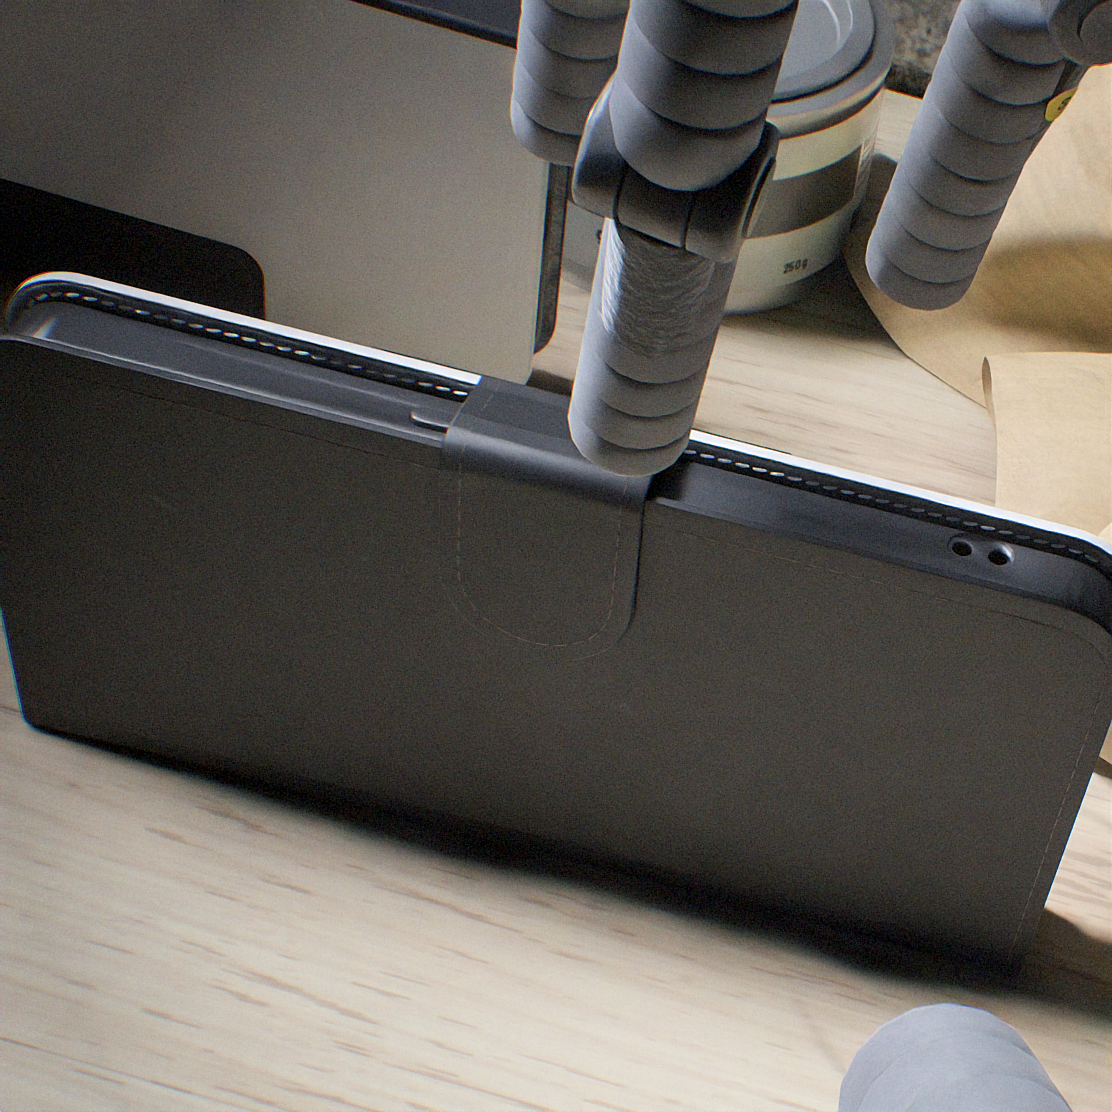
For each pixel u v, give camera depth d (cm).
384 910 32.9
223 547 30.3
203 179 38.7
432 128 36.9
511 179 37.4
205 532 30.1
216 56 36.7
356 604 30.6
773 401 43.1
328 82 36.7
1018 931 33.3
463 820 33.8
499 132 36.7
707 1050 32.2
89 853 32.6
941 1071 12.6
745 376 43.5
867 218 48.2
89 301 29.3
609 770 32.3
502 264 38.7
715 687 30.5
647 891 34.0
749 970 33.3
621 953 33.1
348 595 30.5
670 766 32.0
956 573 28.3
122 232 39.9
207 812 33.5
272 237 39.3
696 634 29.8
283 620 31.1
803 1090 32.0
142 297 29.1
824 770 31.4
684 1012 32.6
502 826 33.7
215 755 33.7
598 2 23.7
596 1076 31.5
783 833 32.6
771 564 28.6
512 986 32.3
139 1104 29.9
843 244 44.9
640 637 30.1
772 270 44.4
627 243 20.0
